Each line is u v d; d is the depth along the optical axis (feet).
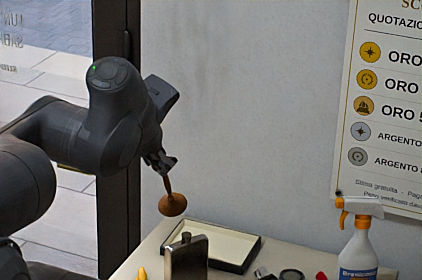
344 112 6.180
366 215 5.926
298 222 6.743
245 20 6.247
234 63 6.414
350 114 6.169
